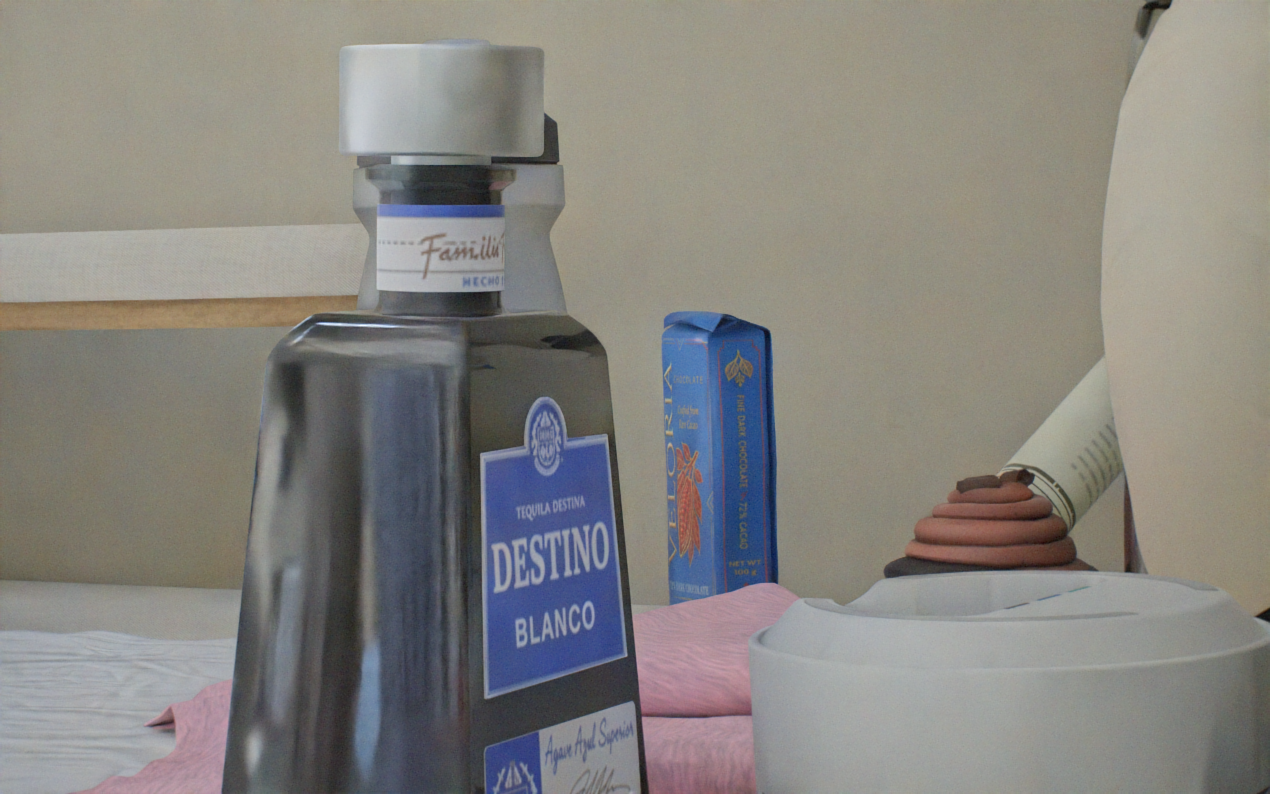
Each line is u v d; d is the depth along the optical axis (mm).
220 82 1333
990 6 1170
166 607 1246
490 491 603
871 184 1195
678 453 982
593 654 636
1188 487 721
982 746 591
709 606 893
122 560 1364
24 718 951
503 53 615
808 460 1210
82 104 1368
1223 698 601
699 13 1227
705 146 1227
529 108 621
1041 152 1162
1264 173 706
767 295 1216
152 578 1357
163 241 1194
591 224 1251
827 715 608
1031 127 1164
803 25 1206
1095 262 1153
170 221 1347
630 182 1243
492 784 598
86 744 908
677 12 1231
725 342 970
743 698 804
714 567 968
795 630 628
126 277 1195
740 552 970
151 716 952
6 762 879
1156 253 719
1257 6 721
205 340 1340
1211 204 710
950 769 593
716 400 967
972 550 938
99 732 929
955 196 1179
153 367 1353
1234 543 716
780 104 1211
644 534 1244
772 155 1214
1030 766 590
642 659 818
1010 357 1170
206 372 1340
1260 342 705
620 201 1245
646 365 1242
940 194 1181
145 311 1197
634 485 1246
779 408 1215
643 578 1245
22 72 1383
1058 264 1160
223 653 1099
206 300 1187
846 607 630
